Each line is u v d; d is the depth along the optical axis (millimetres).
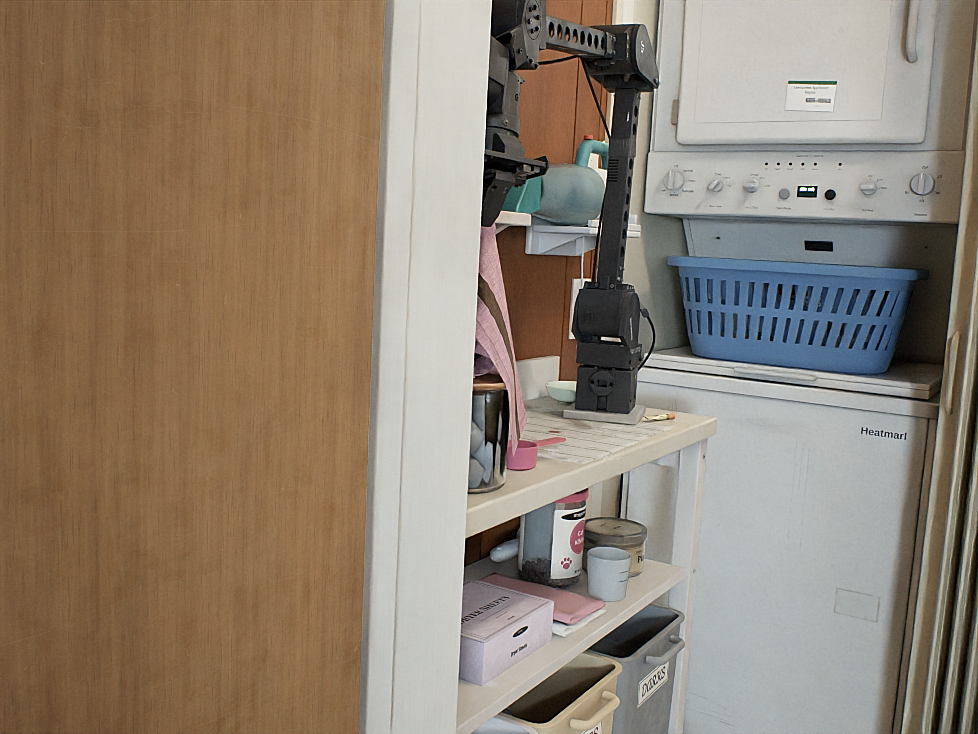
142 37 464
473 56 775
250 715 579
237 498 551
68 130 436
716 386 1928
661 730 1561
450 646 843
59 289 442
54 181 433
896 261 2003
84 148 444
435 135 743
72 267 446
